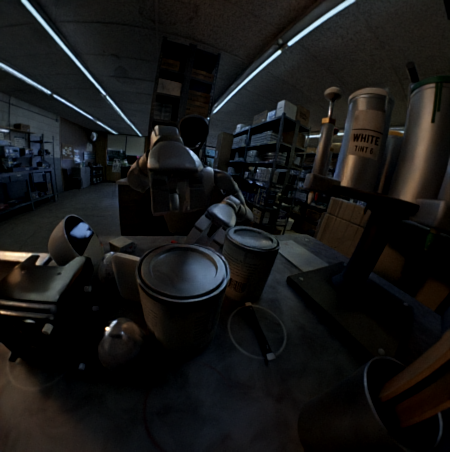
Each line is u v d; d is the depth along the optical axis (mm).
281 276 369
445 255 239
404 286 347
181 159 204
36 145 2488
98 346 105
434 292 254
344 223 595
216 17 781
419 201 123
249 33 922
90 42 906
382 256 434
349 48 748
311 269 411
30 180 2510
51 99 1996
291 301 285
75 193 3972
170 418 94
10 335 69
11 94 1321
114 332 113
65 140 3679
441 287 237
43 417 51
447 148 88
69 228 197
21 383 64
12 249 1110
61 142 3498
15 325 68
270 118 1952
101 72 1517
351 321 219
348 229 576
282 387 133
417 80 132
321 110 2017
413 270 326
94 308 163
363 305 259
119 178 7056
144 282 132
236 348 183
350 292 290
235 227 308
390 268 401
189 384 130
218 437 83
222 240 354
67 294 114
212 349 178
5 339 67
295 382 138
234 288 262
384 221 237
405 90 840
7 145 1658
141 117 3843
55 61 1020
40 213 2163
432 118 93
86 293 153
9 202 1649
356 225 543
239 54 1239
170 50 1044
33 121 2187
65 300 110
